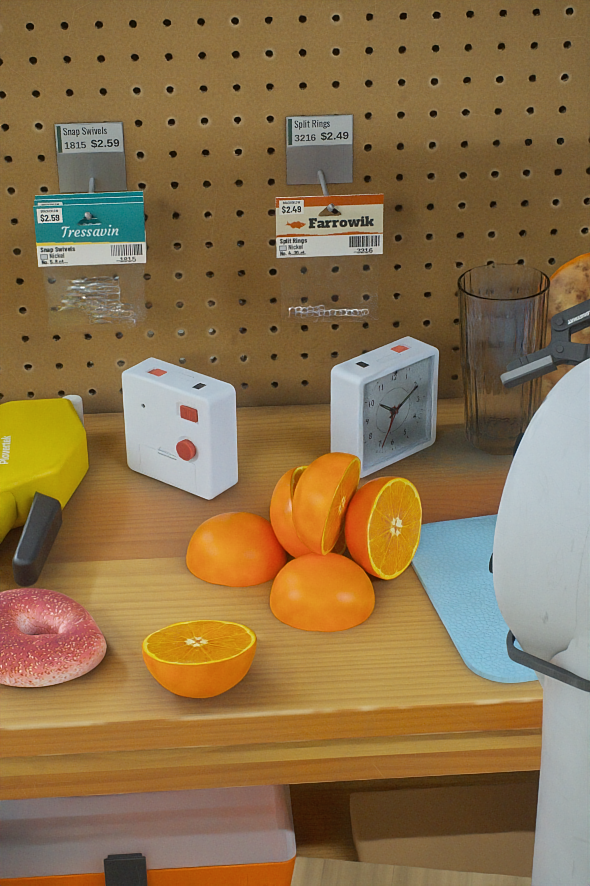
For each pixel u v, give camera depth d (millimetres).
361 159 1303
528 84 1284
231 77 1264
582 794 640
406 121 1291
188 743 1036
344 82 1272
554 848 671
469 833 1484
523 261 1359
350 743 1070
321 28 1251
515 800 1523
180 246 1329
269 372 1385
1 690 1052
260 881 1369
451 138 1300
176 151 1288
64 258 1233
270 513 1168
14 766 1059
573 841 655
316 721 1035
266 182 1306
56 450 1242
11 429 1272
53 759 1059
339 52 1264
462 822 1497
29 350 1359
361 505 1132
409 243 1339
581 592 599
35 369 1368
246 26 1247
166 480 1277
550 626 619
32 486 1215
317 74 1268
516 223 1338
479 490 1268
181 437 1247
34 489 1217
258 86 1269
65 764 1061
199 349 1370
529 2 1254
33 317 1346
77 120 1271
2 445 1250
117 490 1274
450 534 1205
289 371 1386
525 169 1317
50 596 1102
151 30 1243
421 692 1046
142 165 1292
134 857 1337
